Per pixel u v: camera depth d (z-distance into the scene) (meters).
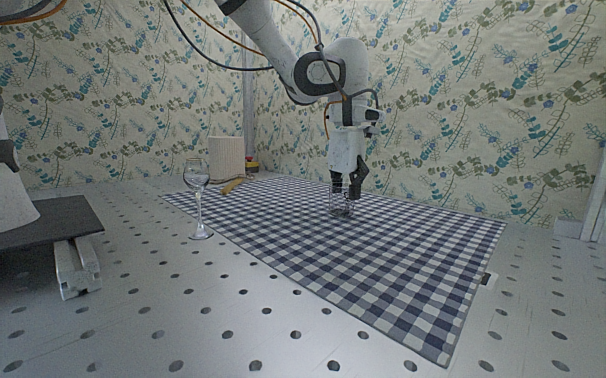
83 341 0.252
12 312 0.290
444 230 0.563
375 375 0.224
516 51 0.583
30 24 0.758
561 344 0.262
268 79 1.203
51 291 0.326
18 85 0.762
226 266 0.395
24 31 0.752
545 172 0.578
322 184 1.018
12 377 0.214
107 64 0.900
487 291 0.348
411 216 0.652
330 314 0.297
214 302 0.313
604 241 0.505
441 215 0.666
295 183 1.025
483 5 0.612
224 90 1.228
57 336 0.257
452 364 0.236
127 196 0.785
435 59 0.700
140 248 0.447
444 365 0.234
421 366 0.233
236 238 0.496
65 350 0.241
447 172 0.721
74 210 0.498
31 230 0.400
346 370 0.228
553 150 0.564
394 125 0.808
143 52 0.969
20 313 0.287
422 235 0.532
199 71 1.129
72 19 0.818
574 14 0.514
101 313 0.290
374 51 0.819
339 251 0.452
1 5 0.394
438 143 0.726
